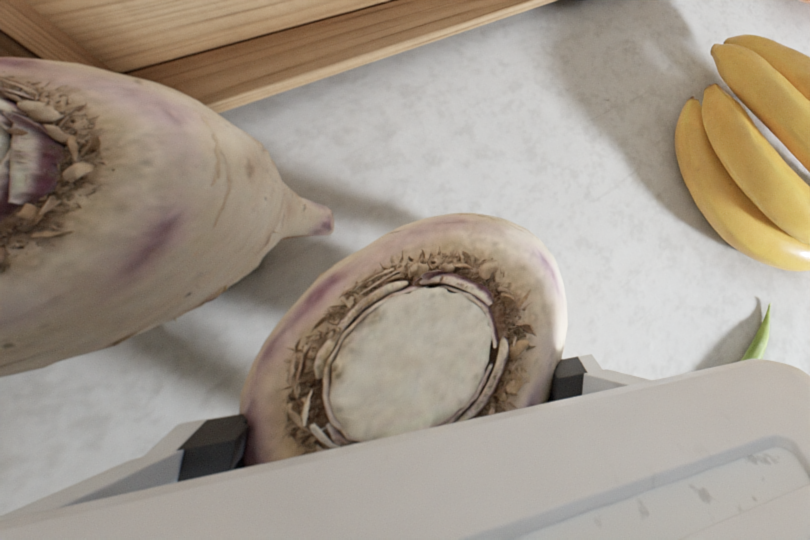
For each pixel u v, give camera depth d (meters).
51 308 0.104
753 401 0.112
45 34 0.176
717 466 0.090
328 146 0.245
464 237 0.140
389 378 0.111
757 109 0.301
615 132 0.321
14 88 0.108
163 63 0.222
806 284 0.340
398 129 0.262
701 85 0.371
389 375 0.111
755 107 0.302
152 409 0.184
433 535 0.067
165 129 0.122
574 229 0.283
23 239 0.100
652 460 0.087
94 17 0.194
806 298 0.336
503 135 0.287
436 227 0.140
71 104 0.112
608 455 0.088
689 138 0.314
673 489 0.083
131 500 0.071
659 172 0.324
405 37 0.266
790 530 0.071
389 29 0.267
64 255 0.104
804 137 0.289
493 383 0.122
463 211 0.260
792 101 0.292
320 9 0.255
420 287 0.125
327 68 0.243
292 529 0.067
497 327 0.131
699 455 0.090
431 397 0.113
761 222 0.304
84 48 0.199
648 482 0.083
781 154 0.379
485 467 0.083
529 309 0.138
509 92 0.300
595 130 0.315
